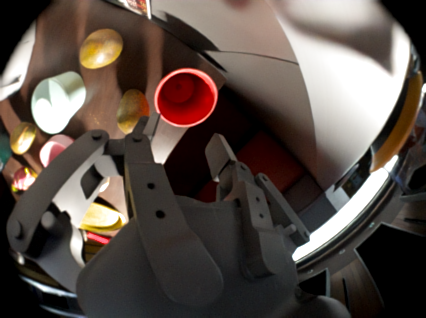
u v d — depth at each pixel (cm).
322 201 52.0
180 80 24.6
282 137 53.5
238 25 8.0
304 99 12.3
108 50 10.6
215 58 23.8
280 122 33.5
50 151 15.6
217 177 9.5
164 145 35.6
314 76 6.2
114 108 22.5
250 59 13.9
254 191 5.9
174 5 8.1
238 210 5.3
